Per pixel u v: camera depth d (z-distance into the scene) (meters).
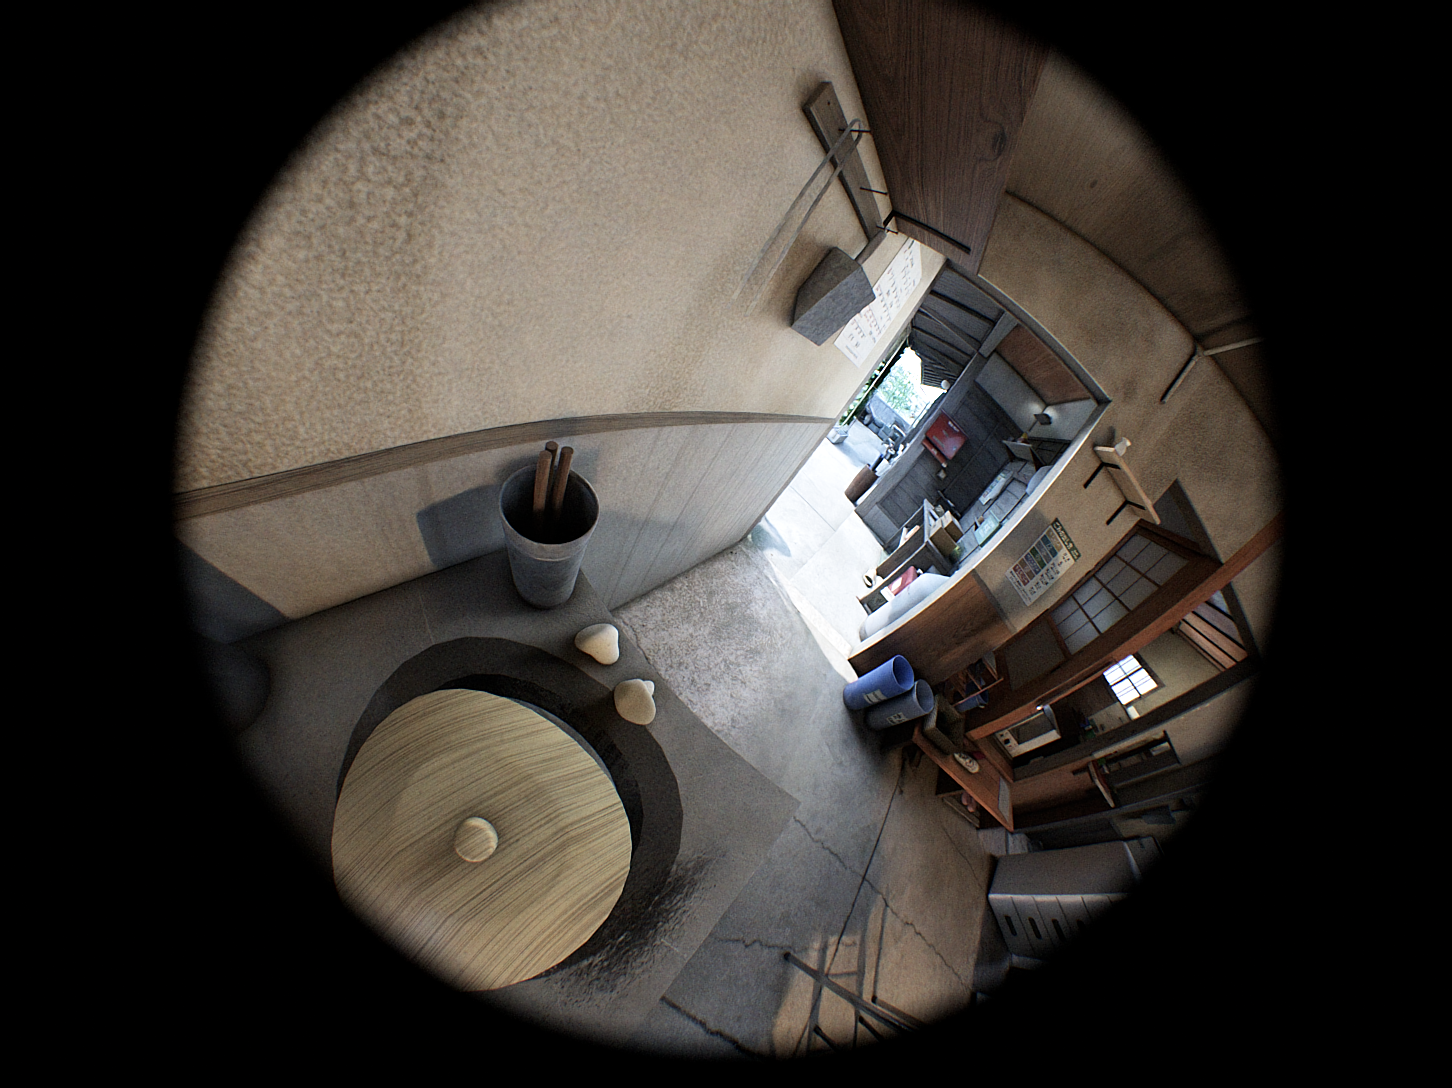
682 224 0.242
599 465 0.495
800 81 0.102
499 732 0.139
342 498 0.129
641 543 0.863
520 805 0.100
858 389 1.279
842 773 0.928
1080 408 0.995
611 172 0.141
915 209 0.324
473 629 0.301
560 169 0.112
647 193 0.182
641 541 0.853
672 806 0.260
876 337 0.933
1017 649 1.240
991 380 1.931
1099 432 0.529
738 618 1.427
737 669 1.204
